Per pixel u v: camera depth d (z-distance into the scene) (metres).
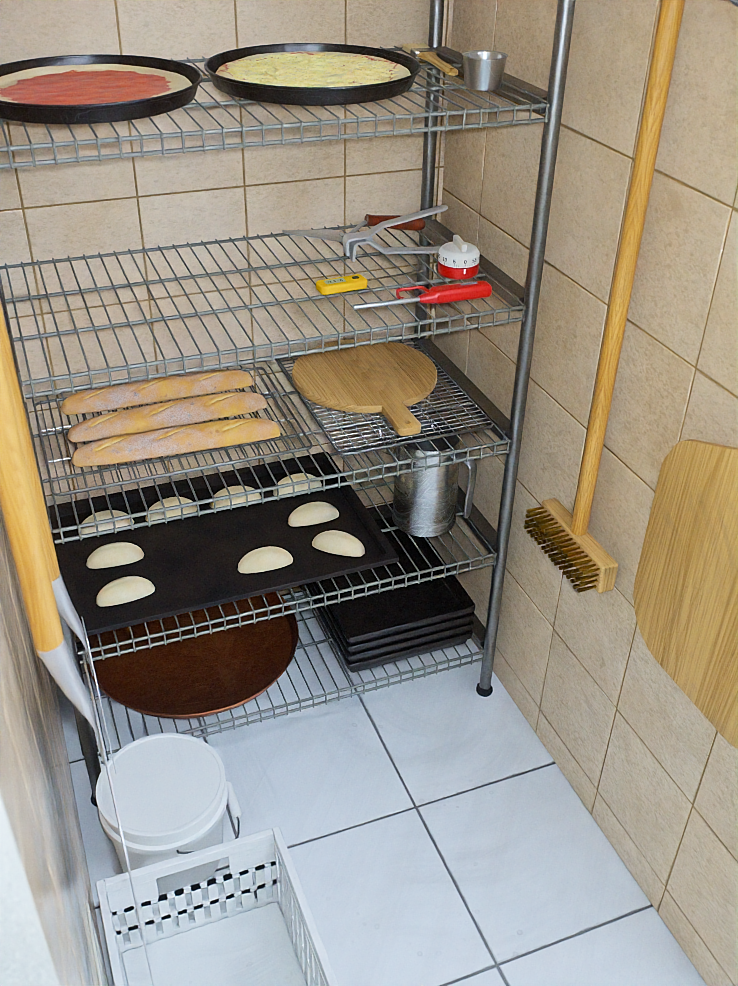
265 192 1.836
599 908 1.723
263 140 1.305
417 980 1.609
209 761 1.724
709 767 1.483
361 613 2.030
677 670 1.413
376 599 2.067
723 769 1.451
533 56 1.557
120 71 1.478
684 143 1.265
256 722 2.063
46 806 0.995
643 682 1.613
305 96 1.362
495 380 1.907
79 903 1.226
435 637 2.009
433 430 1.775
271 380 1.881
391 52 1.572
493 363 1.901
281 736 2.033
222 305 1.927
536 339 1.726
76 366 1.884
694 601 1.344
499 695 2.140
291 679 1.977
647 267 1.390
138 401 1.767
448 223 1.967
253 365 1.977
